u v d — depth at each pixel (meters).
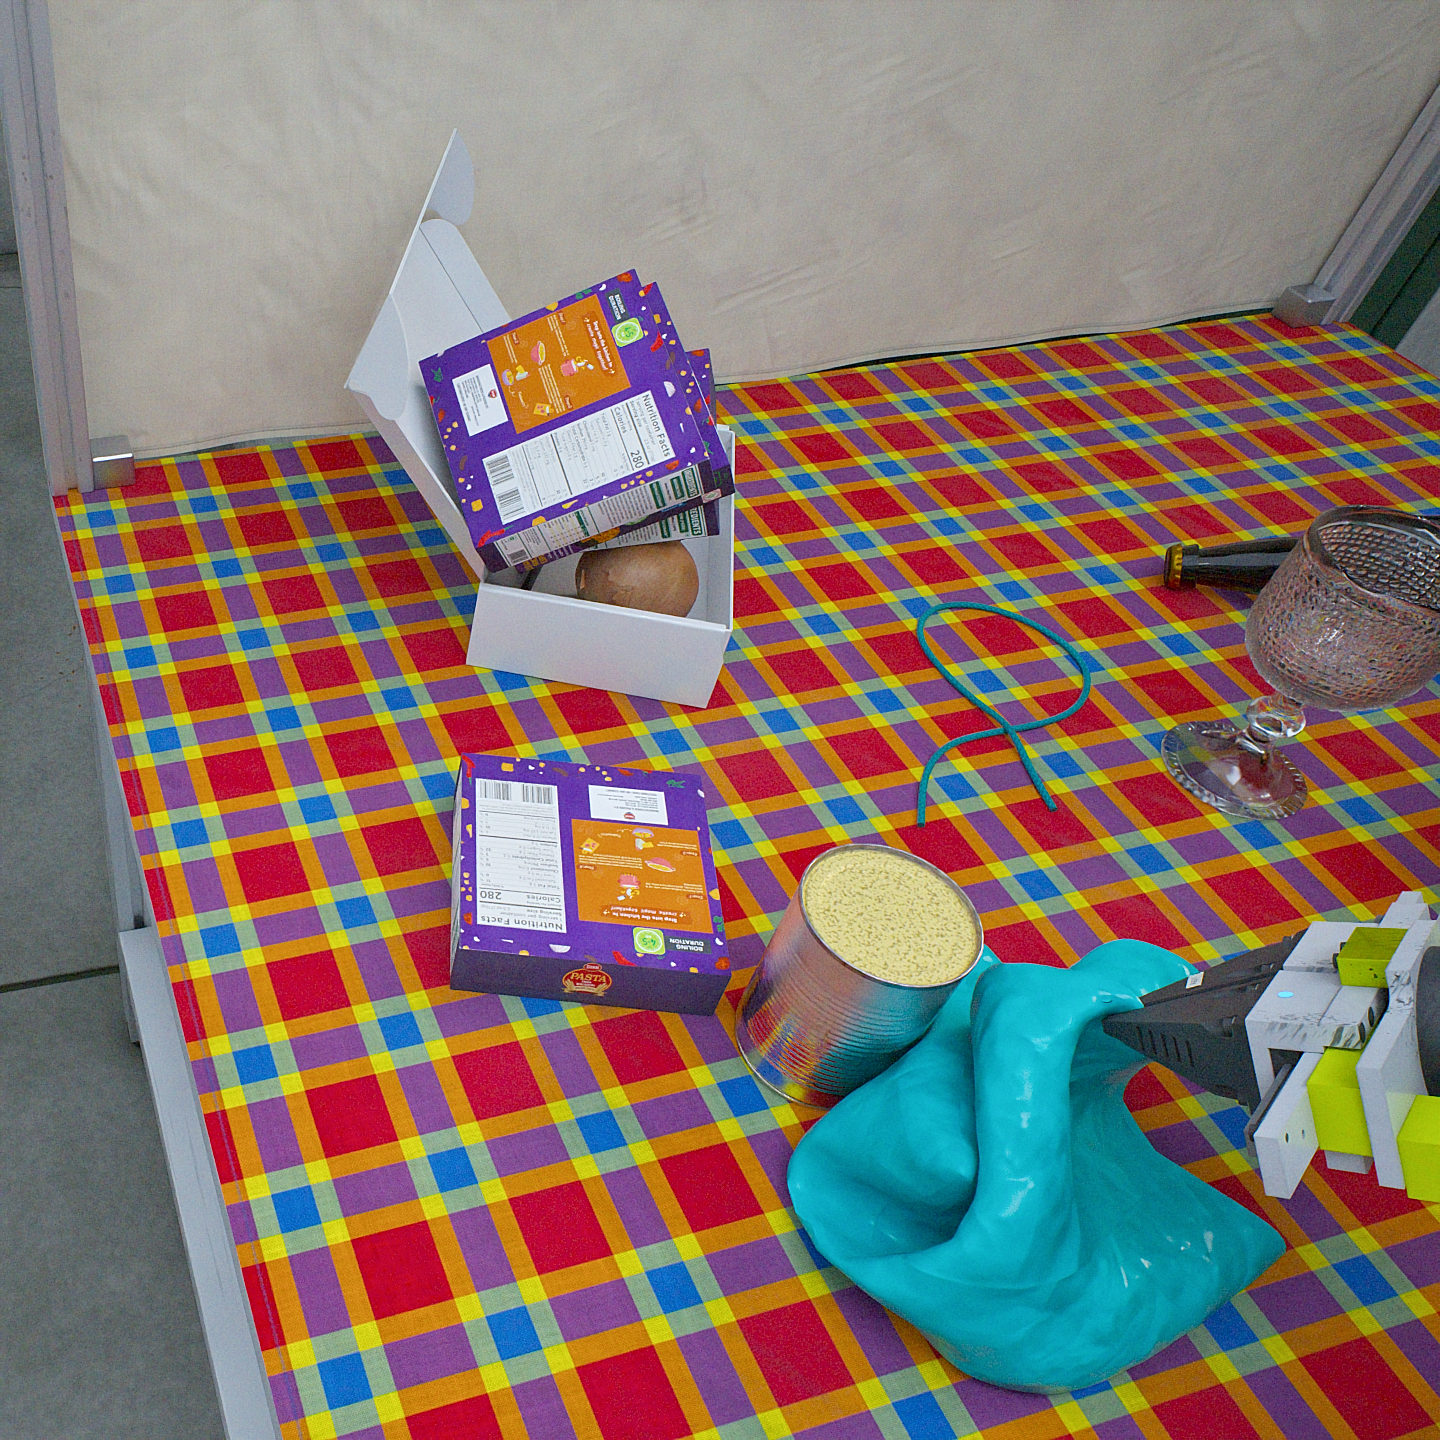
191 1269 1.072
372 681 0.806
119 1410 1.192
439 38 0.804
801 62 0.882
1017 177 0.999
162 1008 1.221
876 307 1.051
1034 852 0.726
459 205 0.847
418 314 0.809
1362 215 1.105
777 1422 0.518
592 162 0.892
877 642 0.845
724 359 1.043
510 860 0.664
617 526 0.725
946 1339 0.512
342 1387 0.522
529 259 0.932
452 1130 0.601
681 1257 0.563
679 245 0.959
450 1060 0.626
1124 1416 0.523
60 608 1.961
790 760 0.770
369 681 0.806
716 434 0.718
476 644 0.803
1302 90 1.007
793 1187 0.575
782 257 0.987
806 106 0.905
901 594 0.879
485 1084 0.617
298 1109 0.606
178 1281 1.274
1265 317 1.162
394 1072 0.620
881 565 0.901
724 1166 0.592
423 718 0.785
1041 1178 0.495
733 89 0.883
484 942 0.629
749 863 0.715
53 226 0.789
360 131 0.835
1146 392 1.068
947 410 1.041
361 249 0.893
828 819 0.738
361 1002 0.647
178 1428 1.183
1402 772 0.777
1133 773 0.770
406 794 0.743
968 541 0.922
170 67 0.775
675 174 0.918
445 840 0.720
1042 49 0.927
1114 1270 0.516
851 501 0.952
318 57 0.797
